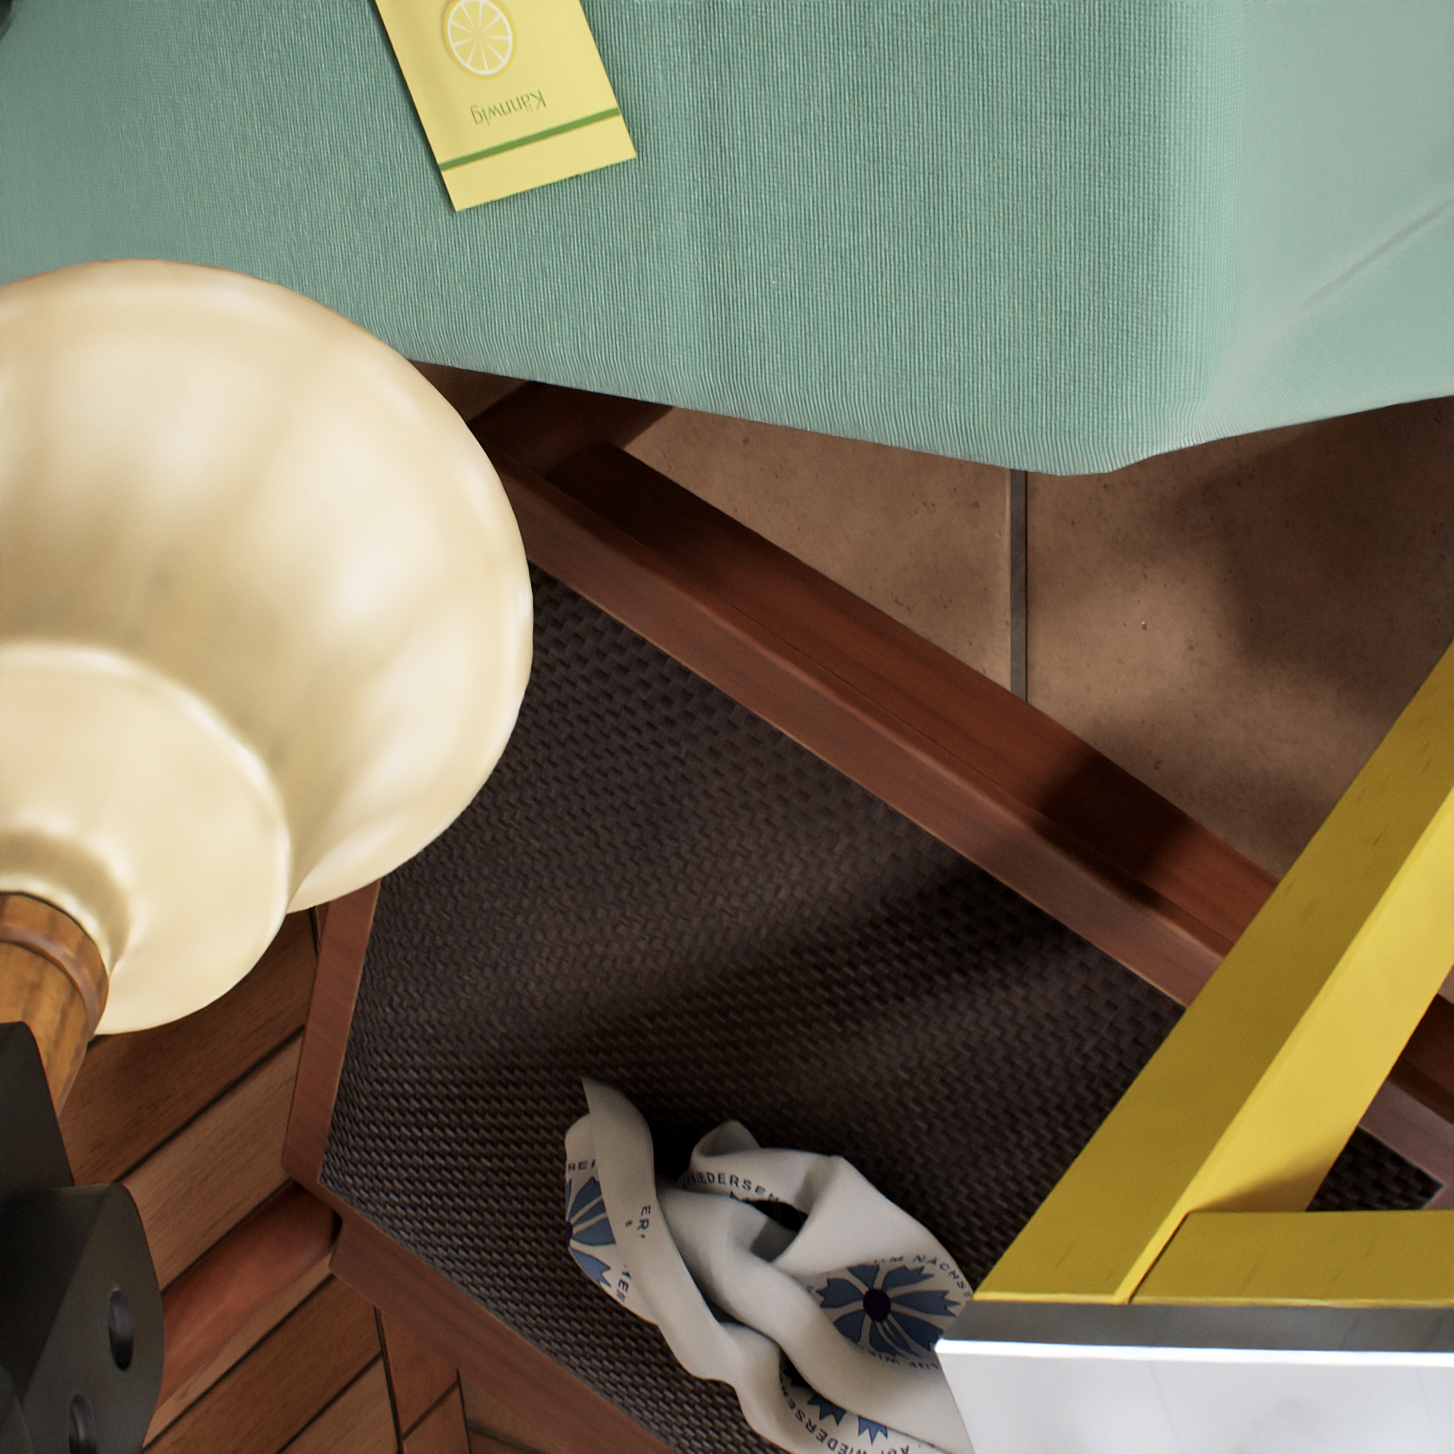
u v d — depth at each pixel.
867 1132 0.884
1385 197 0.439
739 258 0.420
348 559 0.268
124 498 0.256
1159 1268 0.494
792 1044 0.884
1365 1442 0.448
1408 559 1.212
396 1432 1.839
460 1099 0.993
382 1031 1.007
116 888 0.236
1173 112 0.370
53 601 0.243
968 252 0.397
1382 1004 0.594
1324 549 1.233
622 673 0.865
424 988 0.979
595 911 0.908
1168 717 1.322
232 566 0.256
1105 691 1.336
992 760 0.851
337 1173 1.075
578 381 0.450
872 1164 0.889
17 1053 0.175
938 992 0.844
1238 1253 0.489
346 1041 1.040
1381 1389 0.441
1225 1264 0.487
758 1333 0.873
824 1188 0.868
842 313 0.414
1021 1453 0.495
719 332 0.428
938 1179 0.877
